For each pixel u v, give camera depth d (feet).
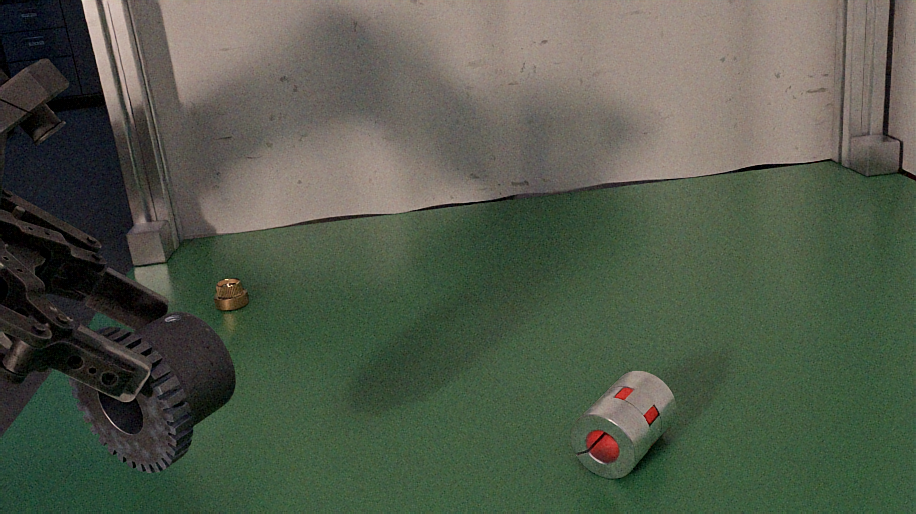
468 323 2.393
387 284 2.723
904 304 2.233
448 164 3.414
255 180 3.336
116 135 3.107
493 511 1.612
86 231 12.395
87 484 1.835
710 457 1.701
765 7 3.333
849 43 3.232
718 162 3.468
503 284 2.628
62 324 1.299
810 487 1.585
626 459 1.629
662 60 3.338
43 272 1.500
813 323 2.186
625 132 3.439
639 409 1.667
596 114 3.409
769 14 3.343
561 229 3.041
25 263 1.397
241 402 2.102
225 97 3.234
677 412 1.865
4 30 22.598
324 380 2.165
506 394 2.010
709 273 2.548
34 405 2.197
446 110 3.345
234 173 3.323
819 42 3.351
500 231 3.087
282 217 3.400
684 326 2.243
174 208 3.294
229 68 3.201
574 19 3.262
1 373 1.235
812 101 3.421
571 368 2.095
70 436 2.032
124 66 3.035
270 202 3.370
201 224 3.409
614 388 1.729
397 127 3.313
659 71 3.353
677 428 1.808
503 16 3.260
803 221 2.873
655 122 3.418
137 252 3.113
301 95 3.289
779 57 3.391
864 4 3.169
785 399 1.870
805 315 2.232
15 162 17.560
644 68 3.359
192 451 1.916
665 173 3.474
